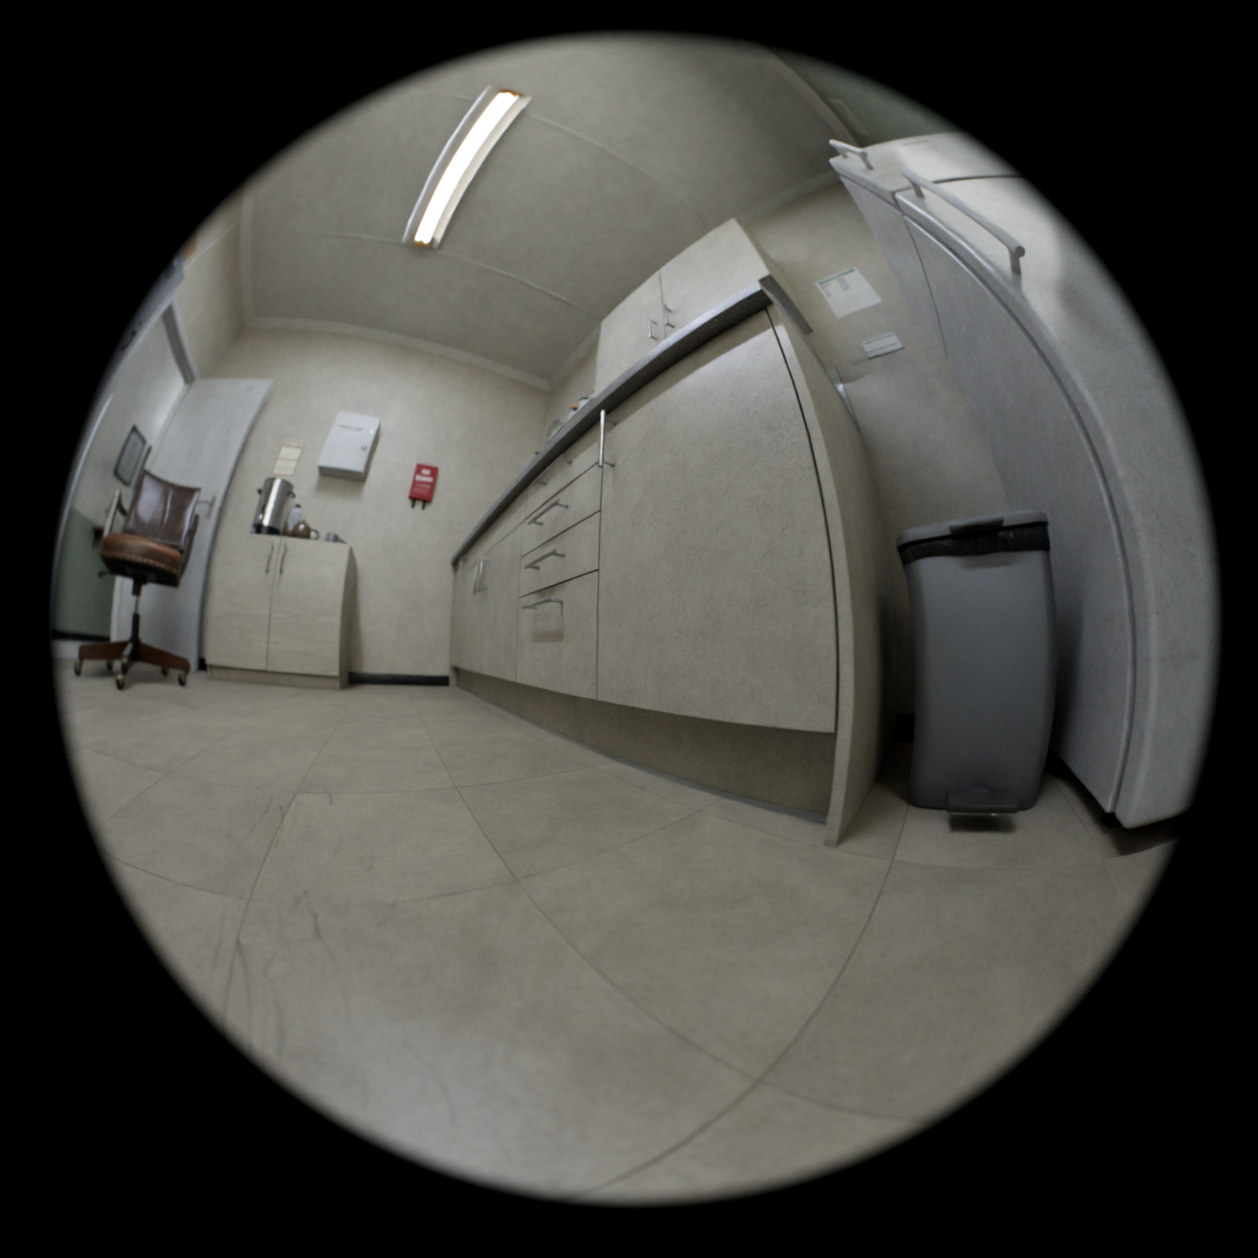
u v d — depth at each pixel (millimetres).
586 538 791
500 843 346
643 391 671
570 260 1421
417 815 371
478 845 331
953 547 330
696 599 522
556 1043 86
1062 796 161
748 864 309
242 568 923
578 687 767
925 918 138
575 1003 125
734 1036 89
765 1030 89
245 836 148
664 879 294
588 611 757
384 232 725
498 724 1068
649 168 695
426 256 1084
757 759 480
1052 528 251
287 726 577
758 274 689
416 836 316
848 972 119
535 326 2027
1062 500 196
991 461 486
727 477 488
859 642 359
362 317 1380
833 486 358
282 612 1104
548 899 249
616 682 660
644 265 1495
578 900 253
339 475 1594
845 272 698
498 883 263
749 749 493
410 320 1625
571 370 2500
